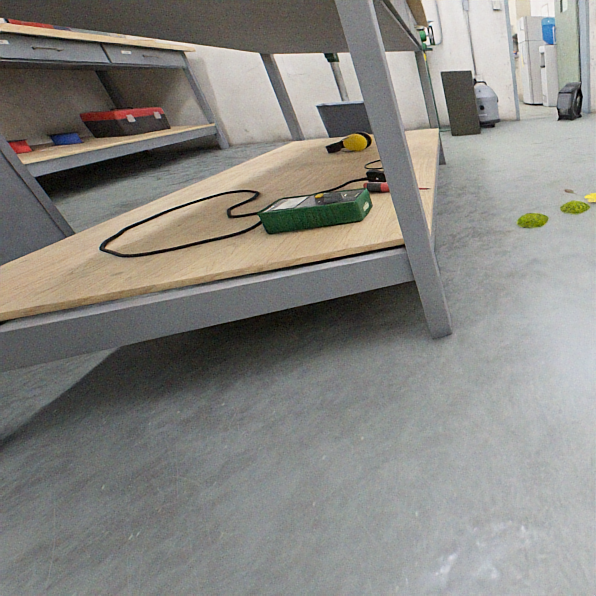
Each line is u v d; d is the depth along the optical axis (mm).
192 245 659
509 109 4007
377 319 784
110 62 2139
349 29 475
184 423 560
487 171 1960
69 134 2088
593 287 864
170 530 424
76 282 551
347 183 964
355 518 428
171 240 690
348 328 760
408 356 675
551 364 641
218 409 582
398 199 583
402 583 370
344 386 615
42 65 1941
